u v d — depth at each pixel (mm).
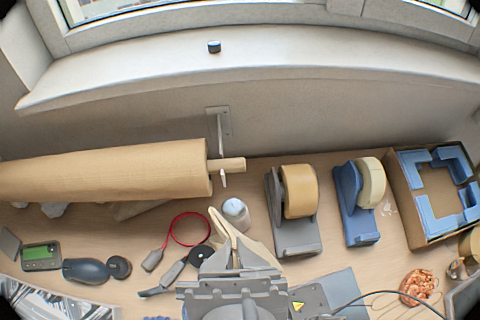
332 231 469
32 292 330
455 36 338
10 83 274
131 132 455
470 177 469
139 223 484
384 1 298
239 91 390
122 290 398
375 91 405
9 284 326
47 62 343
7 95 293
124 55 334
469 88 333
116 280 409
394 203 496
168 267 432
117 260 413
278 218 440
